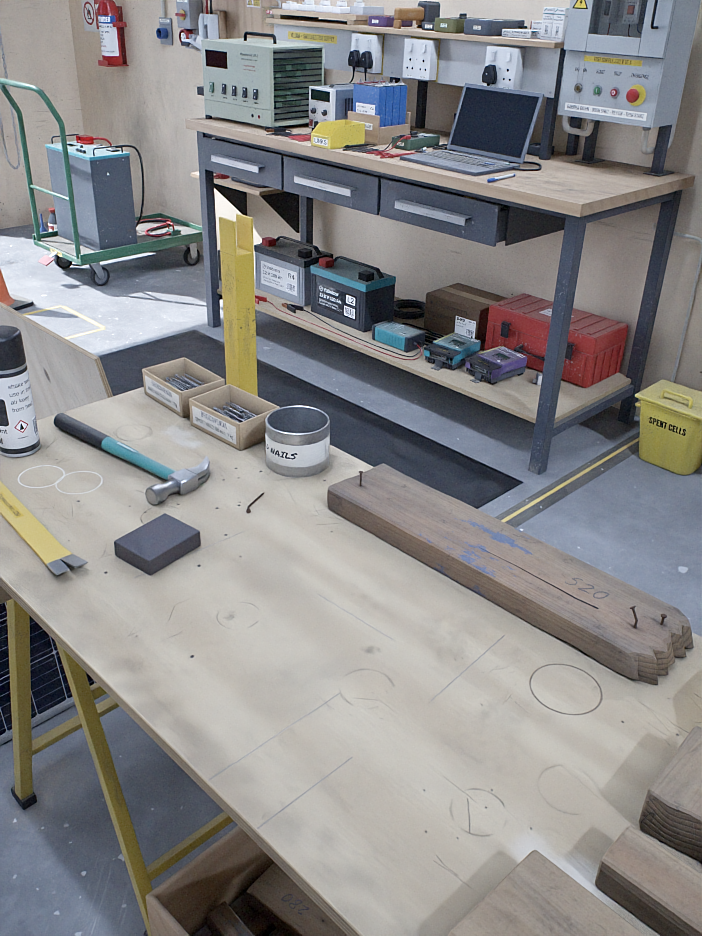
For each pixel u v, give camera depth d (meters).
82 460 1.362
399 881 0.744
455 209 2.760
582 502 2.744
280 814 0.799
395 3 3.482
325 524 1.224
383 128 3.130
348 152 3.000
